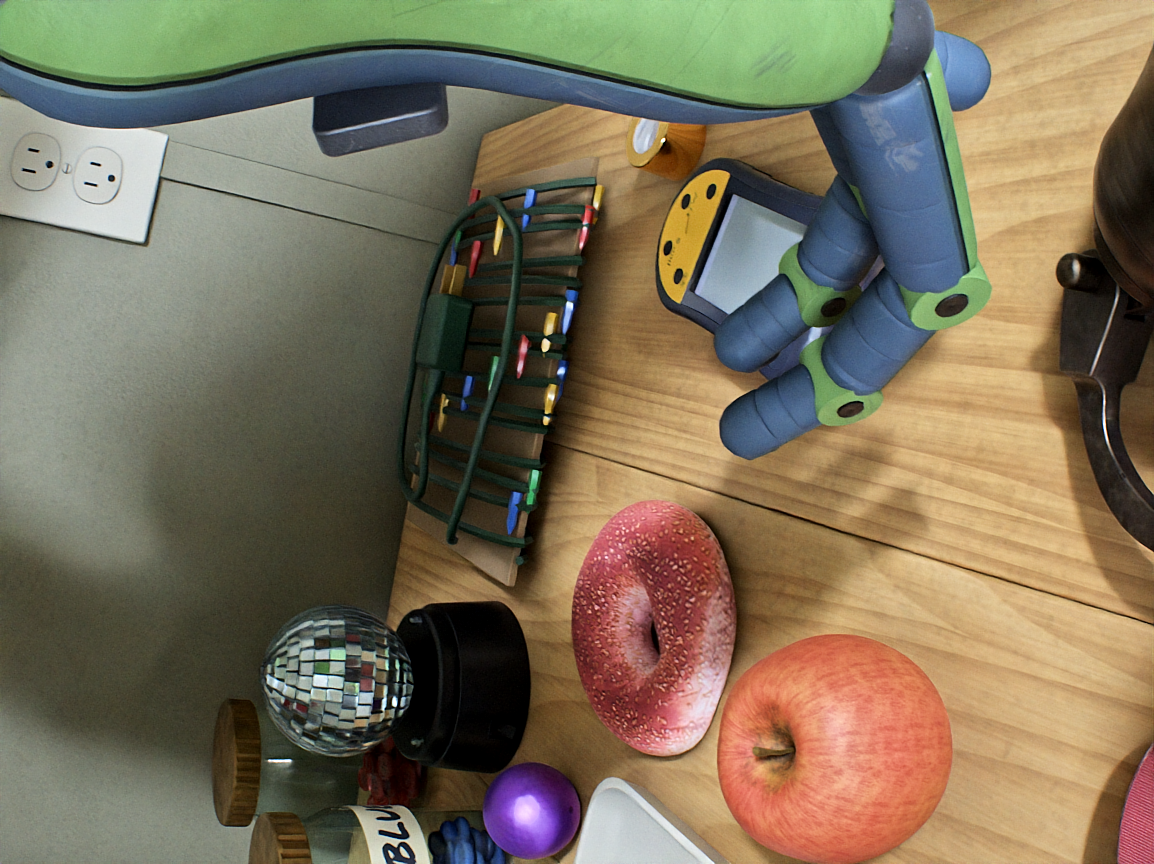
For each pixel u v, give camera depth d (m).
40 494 0.525
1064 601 0.222
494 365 0.464
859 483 0.291
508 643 0.456
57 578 0.535
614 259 0.447
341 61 0.083
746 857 0.303
